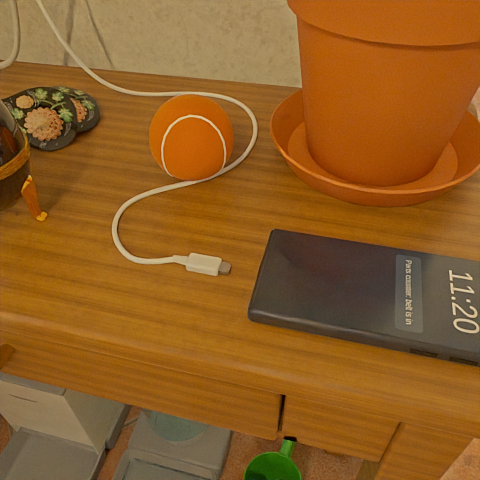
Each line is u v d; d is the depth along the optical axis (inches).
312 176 13.02
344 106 12.00
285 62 19.21
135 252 12.41
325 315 10.16
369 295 10.52
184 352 10.20
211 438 37.07
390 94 11.17
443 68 10.57
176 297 11.27
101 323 10.79
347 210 13.36
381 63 10.63
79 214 13.59
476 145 14.11
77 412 31.73
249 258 12.13
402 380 9.55
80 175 14.96
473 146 14.22
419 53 10.23
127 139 16.41
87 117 16.87
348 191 12.71
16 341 13.42
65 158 15.67
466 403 9.16
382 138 12.25
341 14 10.09
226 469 37.40
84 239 12.82
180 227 13.06
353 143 12.72
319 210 13.40
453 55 10.33
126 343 10.47
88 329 10.69
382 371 9.70
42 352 13.49
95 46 20.96
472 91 11.79
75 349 12.78
